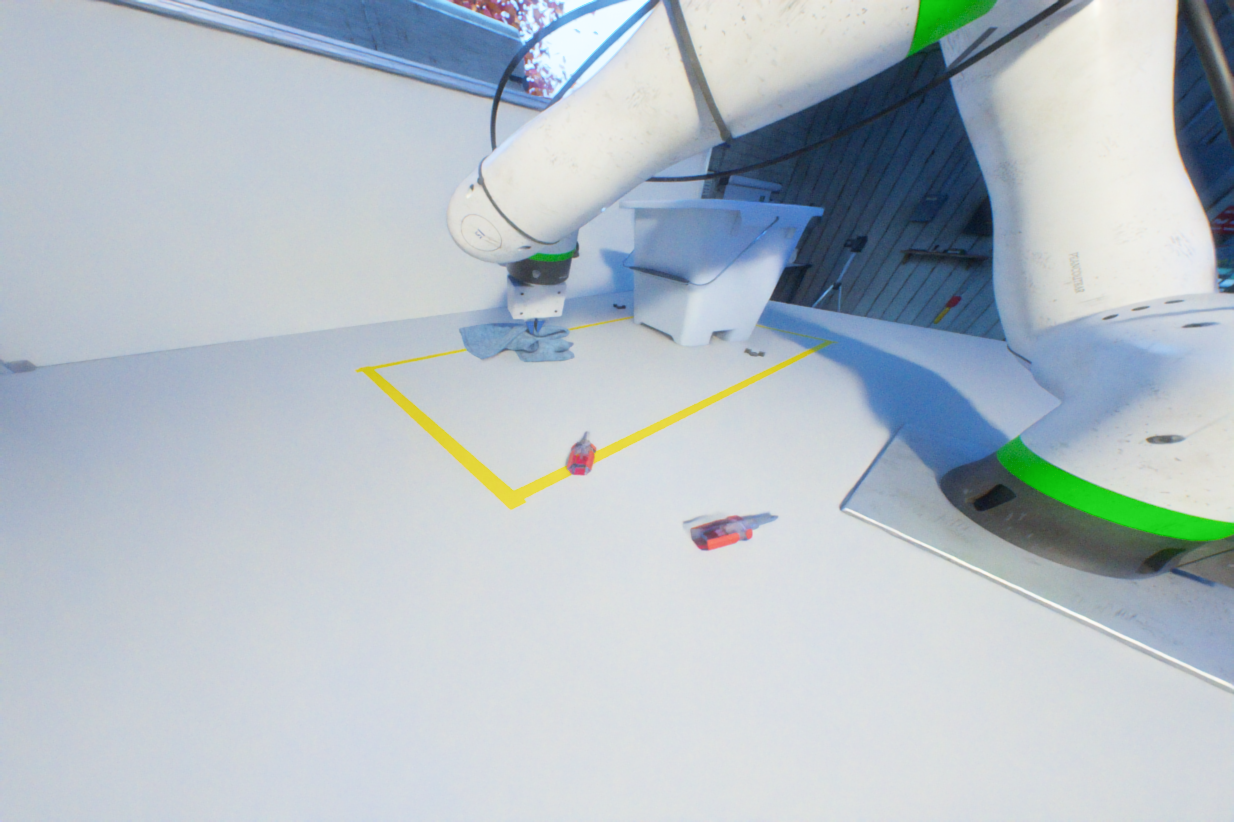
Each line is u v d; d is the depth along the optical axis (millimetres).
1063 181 285
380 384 550
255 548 282
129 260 551
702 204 541
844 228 3006
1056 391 321
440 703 199
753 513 339
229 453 386
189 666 209
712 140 254
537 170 282
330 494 338
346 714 193
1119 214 280
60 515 303
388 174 692
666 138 249
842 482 387
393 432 435
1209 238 279
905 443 450
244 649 218
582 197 299
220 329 665
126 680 202
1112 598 267
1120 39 235
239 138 551
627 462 402
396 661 216
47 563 263
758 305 764
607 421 481
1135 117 254
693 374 641
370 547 287
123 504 316
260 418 450
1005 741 194
